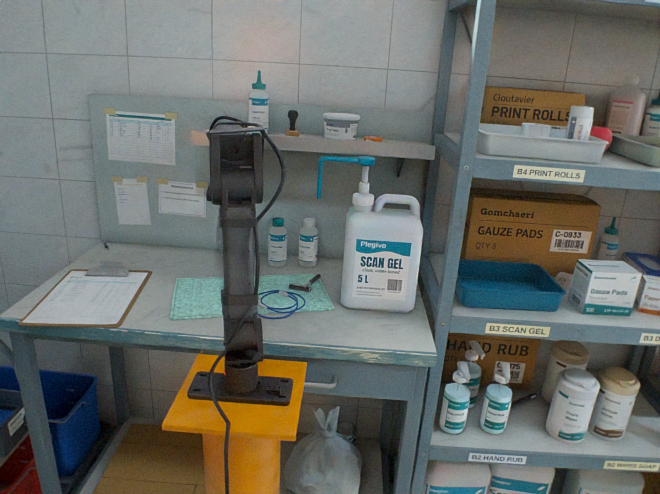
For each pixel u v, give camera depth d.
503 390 1.371
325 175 1.531
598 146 1.078
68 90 1.503
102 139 1.529
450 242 1.128
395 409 1.819
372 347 1.125
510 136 1.084
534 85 1.430
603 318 1.225
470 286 1.354
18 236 1.672
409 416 1.192
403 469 1.246
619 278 1.209
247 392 0.926
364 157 1.209
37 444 1.286
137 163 1.549
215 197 0.870
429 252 1.598
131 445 1.689
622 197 1.522
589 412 1.324
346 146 1.338
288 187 1.549
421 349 1.127
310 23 1.408
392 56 1.426
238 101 1.475
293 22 1.410
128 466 1.601
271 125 1.490
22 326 1.142
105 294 1.280
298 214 1.576
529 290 1.350
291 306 1.270
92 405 1.737
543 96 1.270
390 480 1.877
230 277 0.893
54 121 1.537
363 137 1.488
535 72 1.419
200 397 0.921
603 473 1.445
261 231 1.601
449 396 1.342
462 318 1.189
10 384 1.802
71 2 1.419
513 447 1.333
